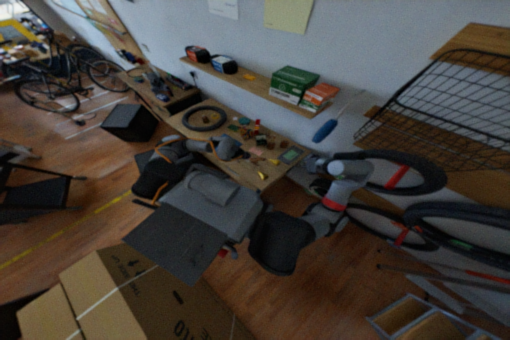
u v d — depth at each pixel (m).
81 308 0.715
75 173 1.981
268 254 0.329
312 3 0.464
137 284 0.844
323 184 1.125
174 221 0.333
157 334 0.697
